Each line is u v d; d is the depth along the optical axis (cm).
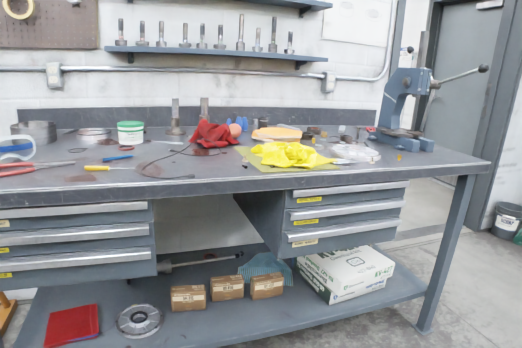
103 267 86.6
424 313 147.6
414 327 151.8
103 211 79.7
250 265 163.0
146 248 88.8
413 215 285.2
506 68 224.4
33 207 74.2
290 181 93.5
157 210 163.2
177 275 151.6
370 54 175.4
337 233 106.4
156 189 81.7
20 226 76.1
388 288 148.5
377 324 154.8
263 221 117.0
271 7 150.9
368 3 165.1
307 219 103.6
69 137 123.5
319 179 96.5
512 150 243.5
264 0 141.3
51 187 73.1
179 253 170.1
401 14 172.7
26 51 123.7
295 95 168.6
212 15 143.7
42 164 86.6
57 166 88.3
